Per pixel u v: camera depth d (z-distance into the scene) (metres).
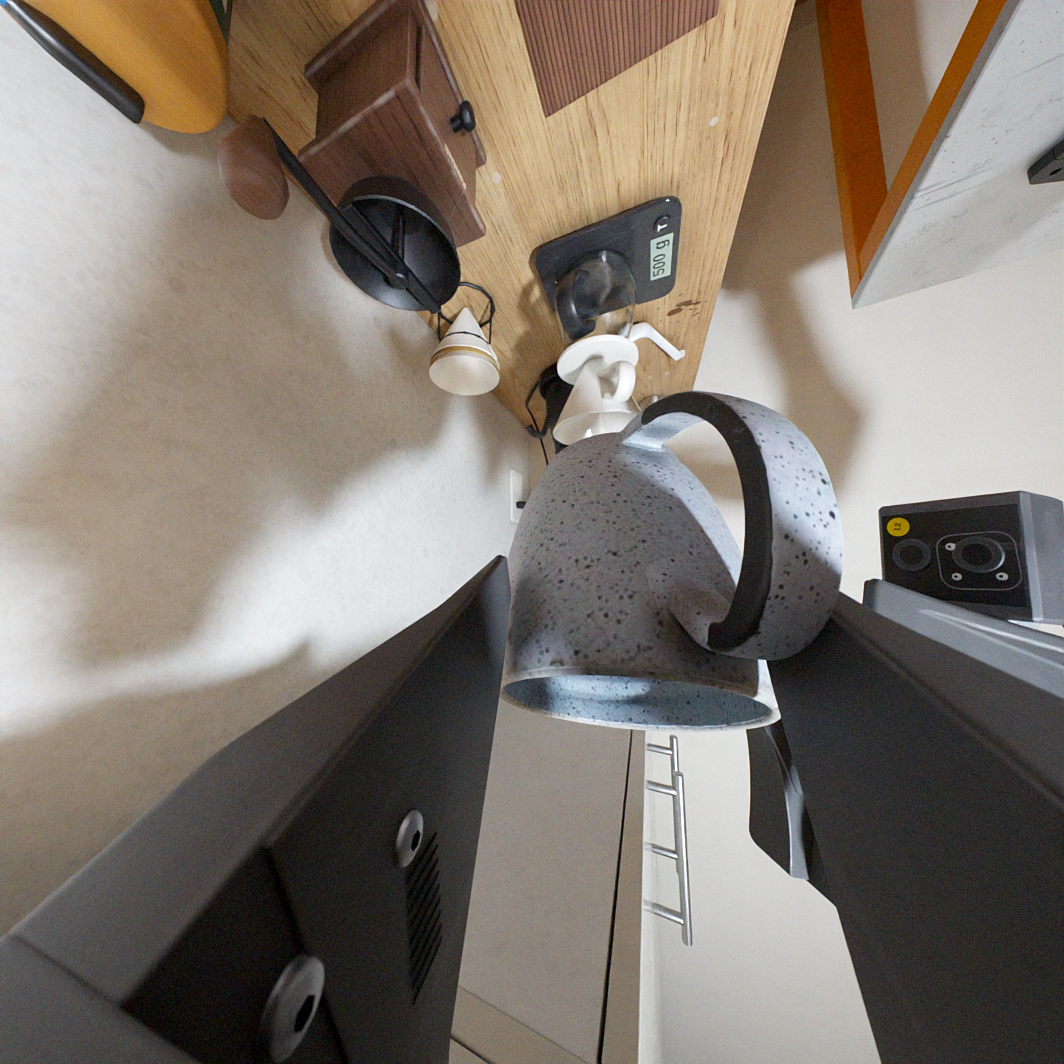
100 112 0.216
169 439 0.240
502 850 0.272
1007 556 0.119
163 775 0.229
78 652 0.198
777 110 0.817
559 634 0.080
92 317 0.209
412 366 0.500
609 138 0.303
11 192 0.183
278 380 0.314
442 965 0.058
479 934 0.212
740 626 0.052
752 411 0.061
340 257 0.267
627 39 0.243
